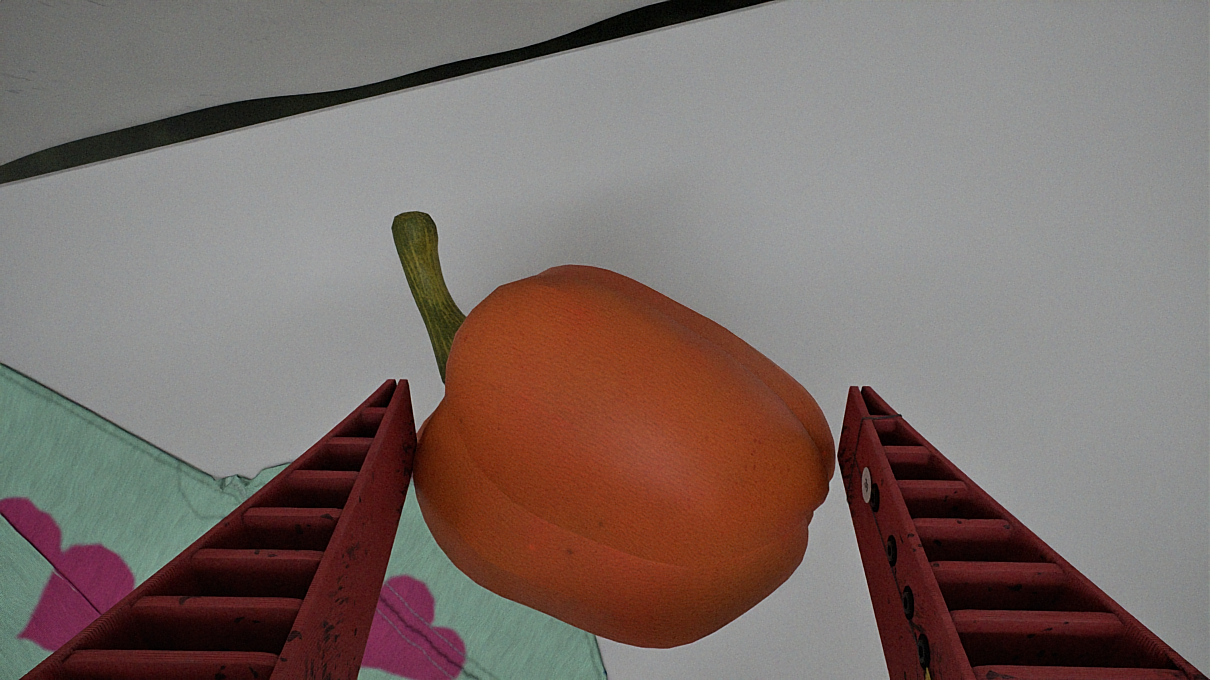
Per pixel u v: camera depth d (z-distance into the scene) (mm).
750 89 348
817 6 343
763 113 349
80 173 353
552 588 171
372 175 352
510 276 357
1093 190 352
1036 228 354
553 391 163
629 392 162
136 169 352
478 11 281
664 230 355
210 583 142
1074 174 351
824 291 358
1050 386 362
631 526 165
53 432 364
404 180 353
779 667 378
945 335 360
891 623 151
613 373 163
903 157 351
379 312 359
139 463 366
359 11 253
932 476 164
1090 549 371
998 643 131
